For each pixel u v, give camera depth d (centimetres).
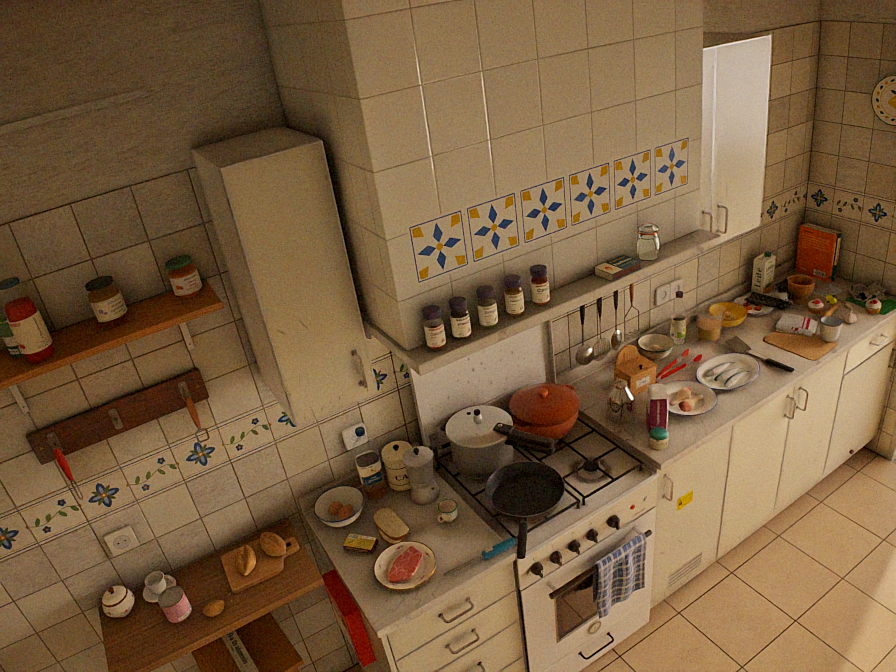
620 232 177.3
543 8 140.6
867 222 290.1
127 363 176.5
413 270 148.2
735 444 245.2
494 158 148.3
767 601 264.3
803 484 294.1
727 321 282.3
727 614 262.5
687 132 177.0
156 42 152.5
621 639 253.1
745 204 235.5
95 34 145.1
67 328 163.9
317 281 160.2
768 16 256.3
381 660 200.2
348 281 164.6
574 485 222.9
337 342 169.3
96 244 161.6
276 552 203.1
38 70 141.7
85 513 184.9
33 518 177.3
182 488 198.5
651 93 165.2
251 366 196.0
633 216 177.7
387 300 154.8
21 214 150.7
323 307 163.6
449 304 152.1
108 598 188.8
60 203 154.5
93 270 163.4
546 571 208.4
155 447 189.2
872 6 252.2
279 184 146.8
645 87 163.5
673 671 244.7
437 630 193.7
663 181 178.8
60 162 151.3
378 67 127.0
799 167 302.0
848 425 298.0
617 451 234.6
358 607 199.0
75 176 154.1
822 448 290.9
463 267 154.8
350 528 214.1
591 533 210.8
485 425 224.4
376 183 135.9
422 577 190.8
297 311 160.4
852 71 270.1
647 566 241.4
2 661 186.6
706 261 289.4
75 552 187.4
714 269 294.6
